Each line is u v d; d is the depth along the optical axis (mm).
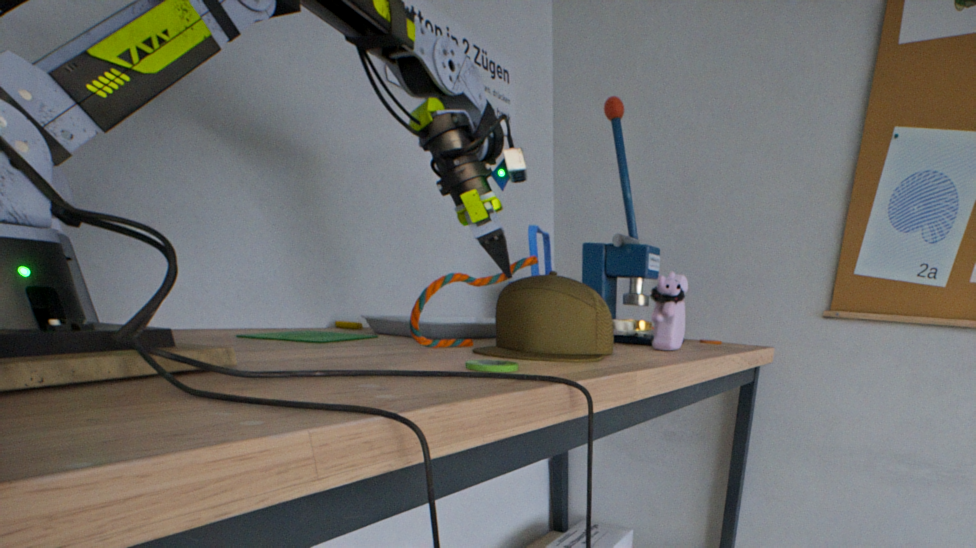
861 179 1254
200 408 348
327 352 668
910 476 1452
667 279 1020
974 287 1244
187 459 266
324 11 581
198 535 309
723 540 1677
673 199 1437
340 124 971
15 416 301
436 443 414
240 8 473
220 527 319
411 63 660
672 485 1739
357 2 555
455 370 596
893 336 1352
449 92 680
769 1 1214
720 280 1463
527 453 586
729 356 1088
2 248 372
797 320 1424
